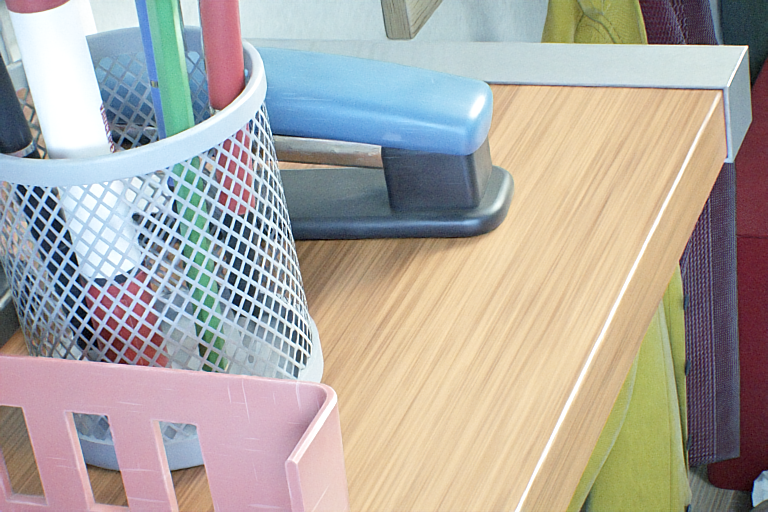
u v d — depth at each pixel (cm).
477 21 129.2
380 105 60.2
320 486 43.7
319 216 62.7
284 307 58.2
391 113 60.0
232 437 46.3
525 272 59.3
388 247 61.9
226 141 52.4
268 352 57.1
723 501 167.9
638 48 71.3
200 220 51.0
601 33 117.6
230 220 53.7
